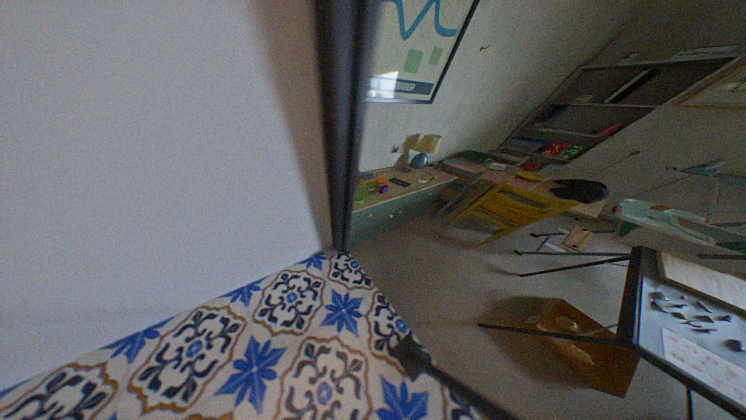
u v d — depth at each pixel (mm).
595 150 1727
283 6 101
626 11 1167
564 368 780
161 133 118
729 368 382
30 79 80
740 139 1195
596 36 1236
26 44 73
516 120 1798
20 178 102
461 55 791
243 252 295
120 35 82
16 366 234
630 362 759
